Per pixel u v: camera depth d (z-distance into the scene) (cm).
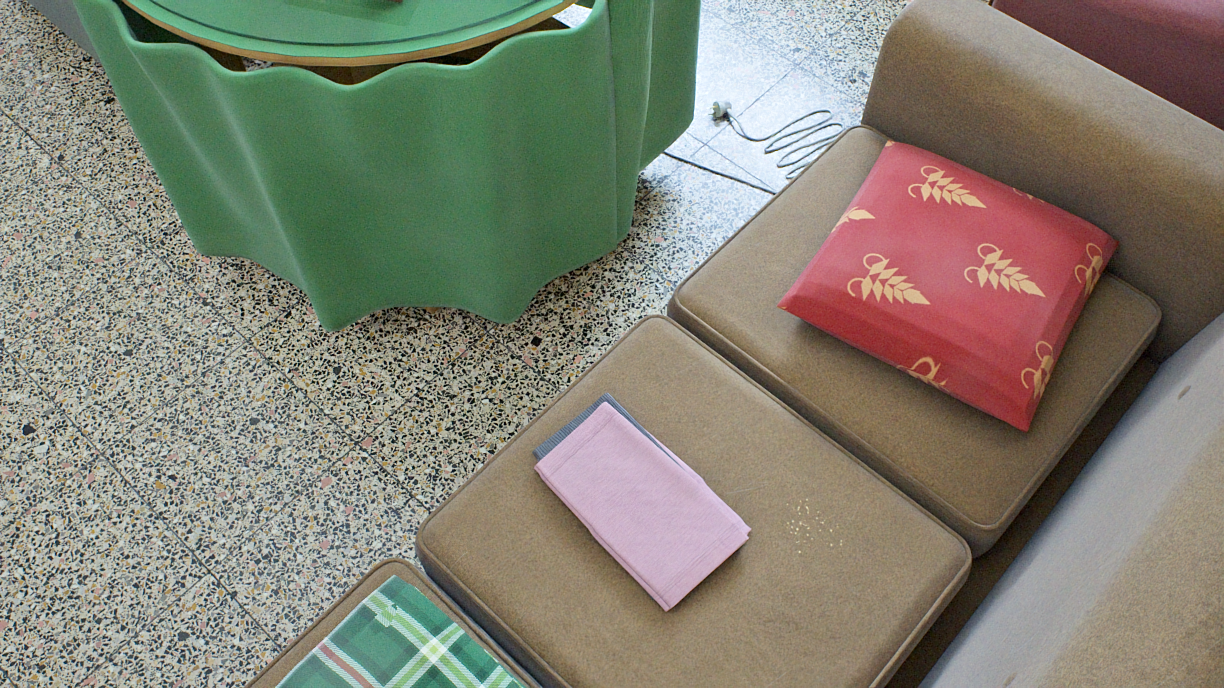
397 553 185.4
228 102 149.8
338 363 205.7
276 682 131.7
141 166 232.0
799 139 235.0
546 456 145.6
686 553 138.3
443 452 195.6
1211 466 102.8
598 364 156.4
